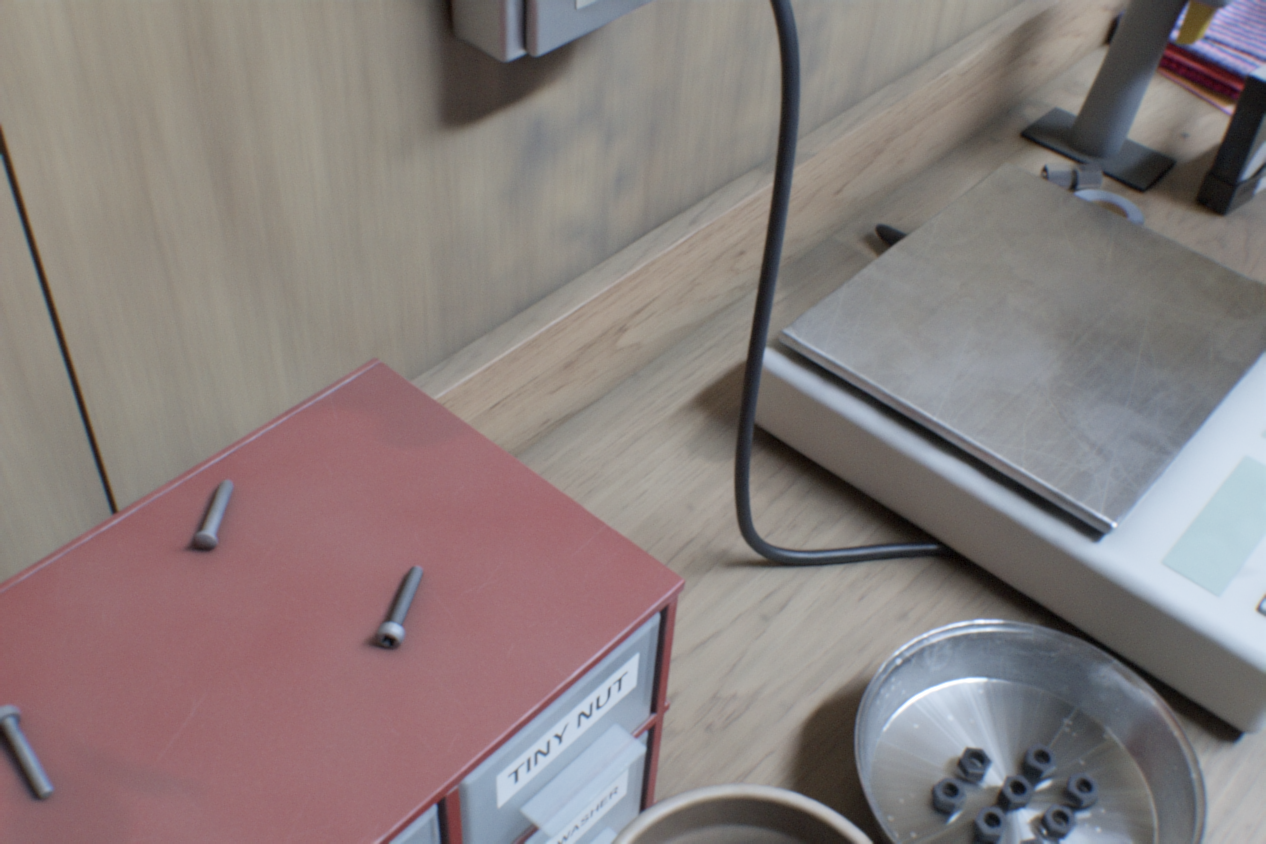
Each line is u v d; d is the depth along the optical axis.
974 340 0.716
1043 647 0.620
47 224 0.463
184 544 0.480
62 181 0.459
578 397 0.757
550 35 0.552
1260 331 0.736
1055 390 0.690
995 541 0.666
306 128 0.532
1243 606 0.610
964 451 0.674
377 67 0.545
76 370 0.504
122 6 0.443
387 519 0.494
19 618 0.452
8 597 0.459
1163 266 0.775
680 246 0.759
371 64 0.541
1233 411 0.707
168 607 0.460
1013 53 0.988
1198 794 0.560
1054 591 0.655
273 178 0.532
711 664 0.646
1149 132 1.028
